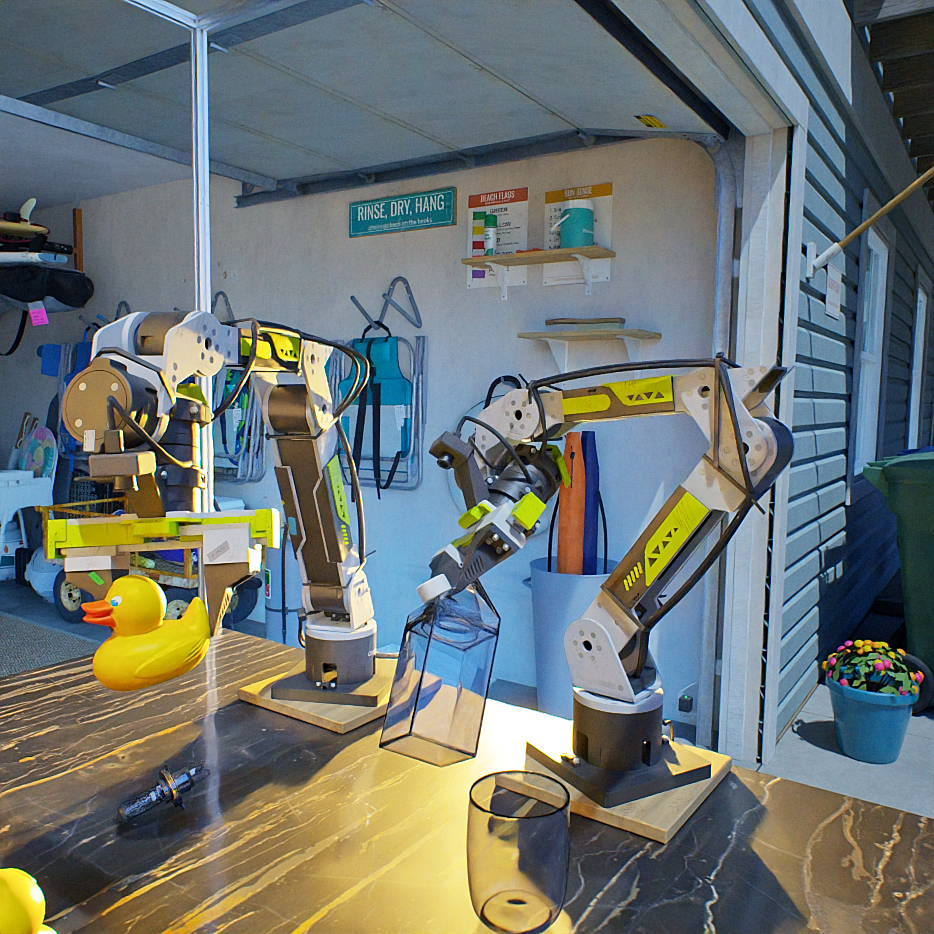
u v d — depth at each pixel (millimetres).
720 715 2865
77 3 2060
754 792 846
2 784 837
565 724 1015
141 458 597
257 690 1074
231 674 1177
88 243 5120
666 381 773
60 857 707
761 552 2762
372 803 810
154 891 661
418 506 3814
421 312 3728
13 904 511
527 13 1920
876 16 3132
